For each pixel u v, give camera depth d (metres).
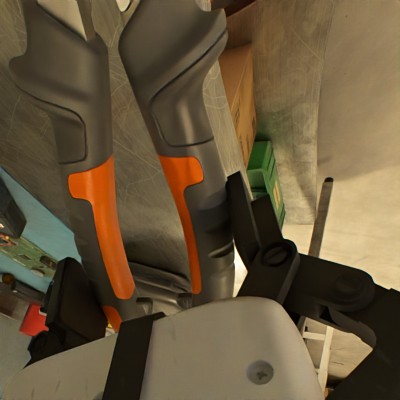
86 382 0.092
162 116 0.098
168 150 0.105
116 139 0.218
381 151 1.146
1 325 0.852
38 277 0.612
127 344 0.089
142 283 0.391
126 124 0.203
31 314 0.807
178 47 0.087
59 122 0.102
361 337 0.091
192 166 0.108
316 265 0.096
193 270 0.139
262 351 0.071
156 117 0.099
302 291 0.094
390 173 1.217
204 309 0.083
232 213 0.114
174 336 0.084
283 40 0.754
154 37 0.086
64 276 0.151
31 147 0.251
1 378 0.877
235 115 0.759
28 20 0.090
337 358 3.701
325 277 0.092
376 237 1.566
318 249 1.227
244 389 0.069
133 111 0.192
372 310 0.084
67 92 0.094
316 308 0.097
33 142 0.245
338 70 0.966
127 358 0.086
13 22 0.172
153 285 0.391
